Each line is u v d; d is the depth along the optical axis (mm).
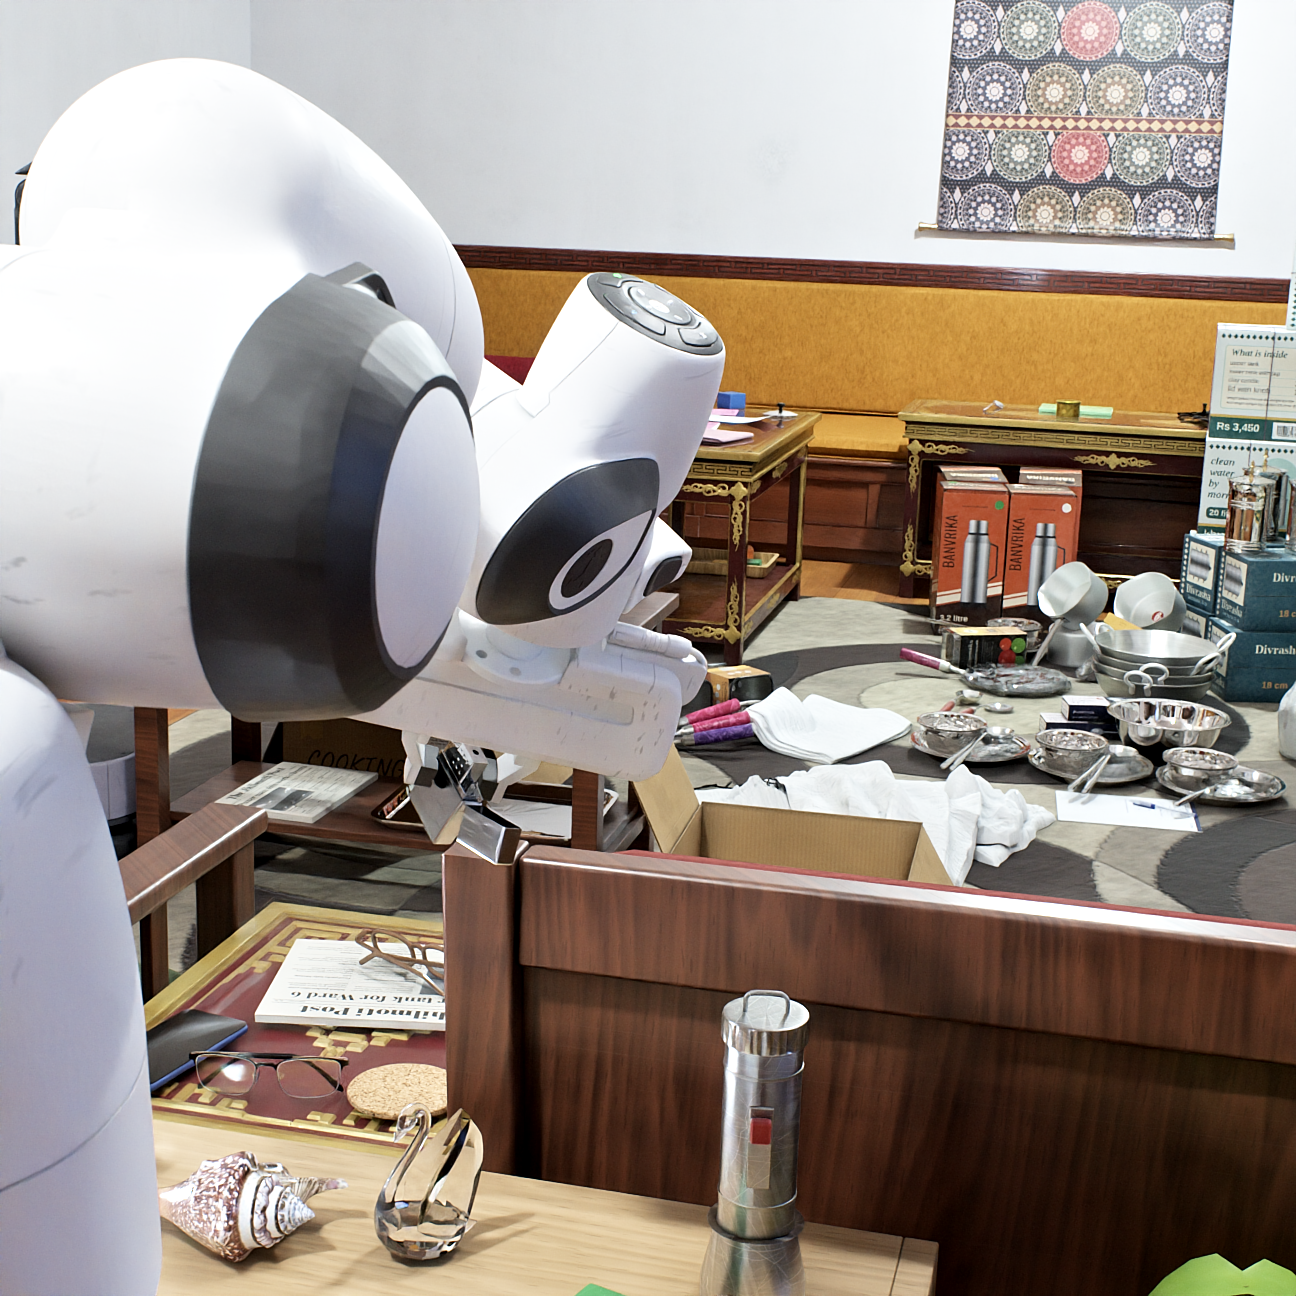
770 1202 1134
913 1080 1312
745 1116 1124
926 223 7456
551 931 1329
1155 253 7311
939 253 7503
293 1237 1224
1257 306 7162
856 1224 1356
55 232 525
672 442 899
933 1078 1308
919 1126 1321
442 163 7907
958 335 7440
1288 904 3745
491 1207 1267
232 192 517
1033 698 5209
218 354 442
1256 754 4751
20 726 429
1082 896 3753
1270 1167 1267
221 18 7735
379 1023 1860
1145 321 7263
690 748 4648
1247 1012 1223
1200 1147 1275
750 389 7681
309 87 7975
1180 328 7238
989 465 6832
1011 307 7371
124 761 3538
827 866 3552
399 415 445
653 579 1012
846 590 6563
